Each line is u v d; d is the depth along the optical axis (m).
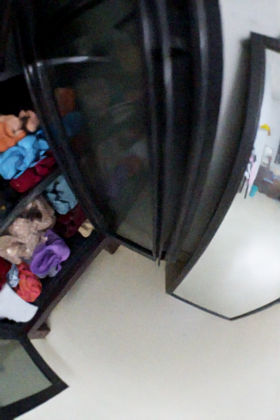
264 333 0.284
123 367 0.326
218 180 0.266
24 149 0.246
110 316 0.504
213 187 0.287
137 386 0.248
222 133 0.193
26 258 0.375
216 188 0.283
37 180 0.305
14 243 0.313
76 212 0.564
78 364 0.321
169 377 0.271
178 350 0.365
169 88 0.088
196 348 0.354
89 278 0.633
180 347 0.373
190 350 0.354
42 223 0.403
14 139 0.213
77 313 0.510
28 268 0.417
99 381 0.263
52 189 0.446
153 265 0.655
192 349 0.355
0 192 0.231
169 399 0.174
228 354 0.286
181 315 0.477
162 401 0.170
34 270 0.376
